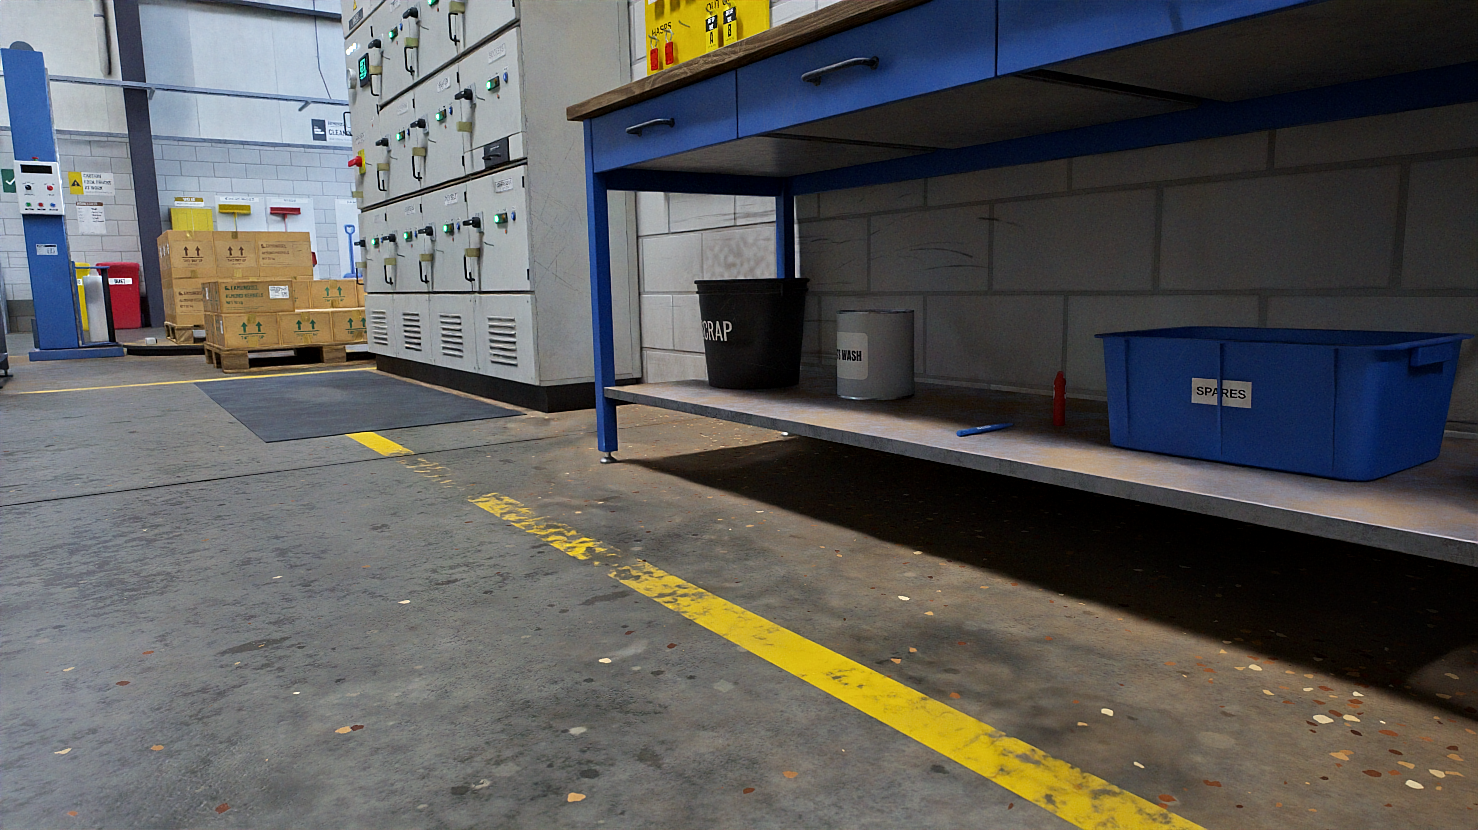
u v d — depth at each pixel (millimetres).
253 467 2441
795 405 1929
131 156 12589
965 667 1095
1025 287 2066
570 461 2422
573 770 884
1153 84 1407
